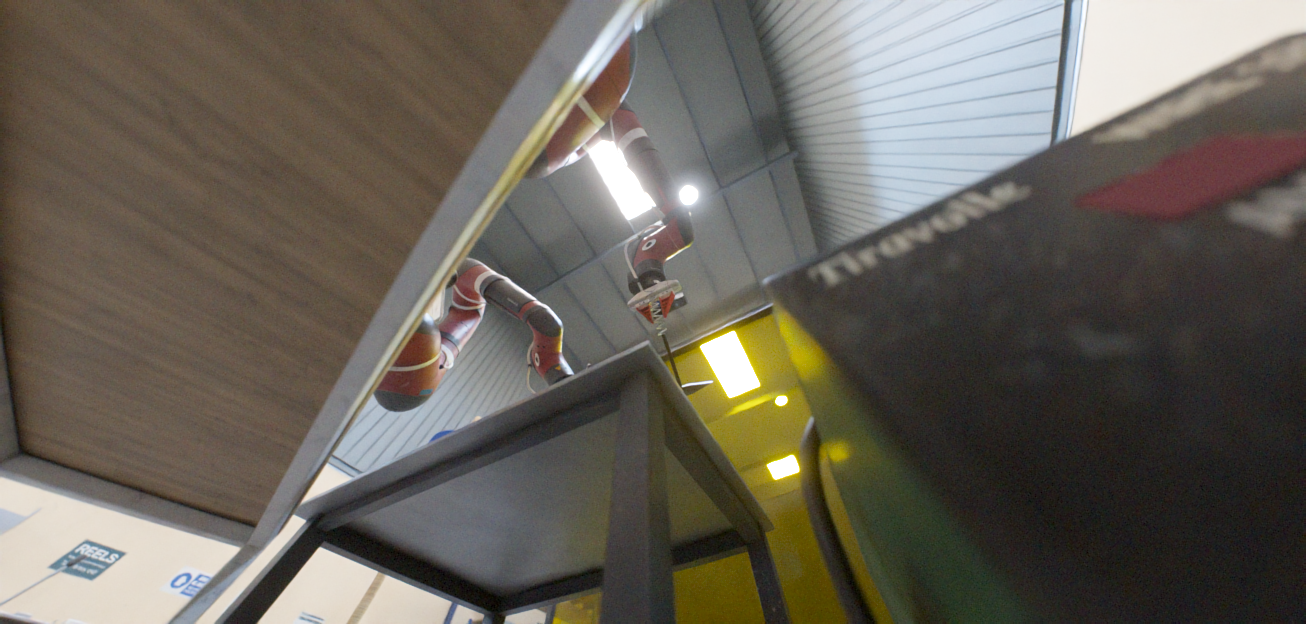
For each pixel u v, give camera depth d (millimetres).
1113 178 118
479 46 183
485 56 185
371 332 253
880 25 3390
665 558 248
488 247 8044
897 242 155
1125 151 126
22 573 1981
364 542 631
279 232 230
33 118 184
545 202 7561
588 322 9348
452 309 1014
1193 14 1518
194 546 2677
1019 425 73
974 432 77
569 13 161
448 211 209
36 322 256
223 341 277
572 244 8127
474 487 565
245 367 293
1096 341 78
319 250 239
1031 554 56
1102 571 51
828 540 217
